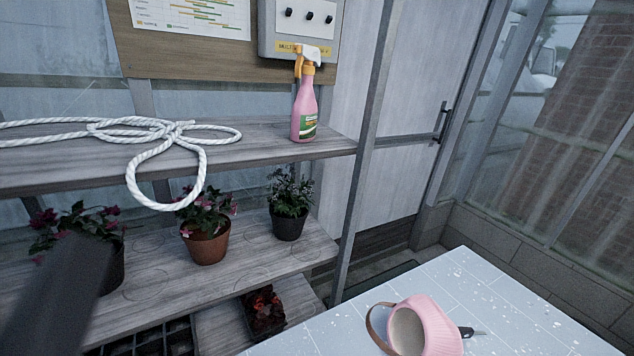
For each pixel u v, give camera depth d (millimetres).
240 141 617
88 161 450
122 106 2040
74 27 2048
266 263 778
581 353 722
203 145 571
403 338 701
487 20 1384
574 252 2307
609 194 2111
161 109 2167
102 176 413
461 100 1571
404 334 710
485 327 764
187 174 480
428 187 1875
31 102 1793
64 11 2062
